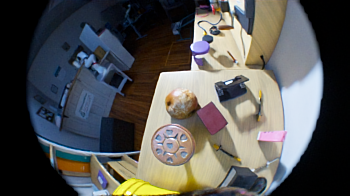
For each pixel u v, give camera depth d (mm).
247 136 162
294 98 88
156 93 356
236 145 164
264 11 107
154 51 2090
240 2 183
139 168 207
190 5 3471
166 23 2884
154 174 184
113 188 154
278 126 117
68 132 633
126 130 1074
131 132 1147
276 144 92
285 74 138
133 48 2741
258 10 116
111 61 1901
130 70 2084
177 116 238
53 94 1026
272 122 137
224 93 247
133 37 3467
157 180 168
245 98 220
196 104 251
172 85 348
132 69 2068
